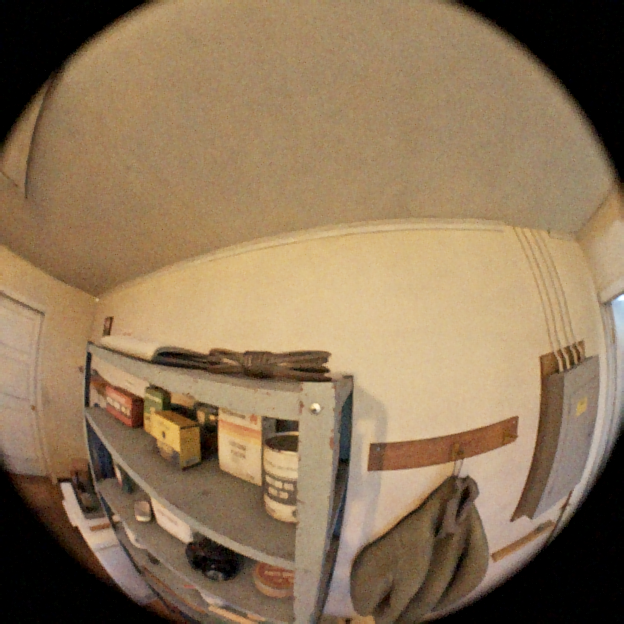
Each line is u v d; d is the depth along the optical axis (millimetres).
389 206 561
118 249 733
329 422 147
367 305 577
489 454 287
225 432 348
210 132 320
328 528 114
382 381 492
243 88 223
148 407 418
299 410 161
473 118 189
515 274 424
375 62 151
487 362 396
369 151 382
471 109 169
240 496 230
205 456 365
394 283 572
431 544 149
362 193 526
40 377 572
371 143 358
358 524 333
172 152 347
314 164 440
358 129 325
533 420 246
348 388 340
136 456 241
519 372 335
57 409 676
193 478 250
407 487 348
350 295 603
